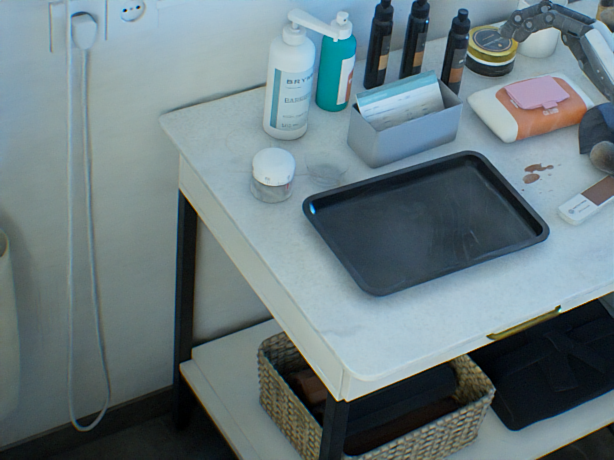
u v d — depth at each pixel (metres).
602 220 2.119
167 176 2.266
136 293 2.389
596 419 2.528
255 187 2.023
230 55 2.189
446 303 1.929
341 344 1.838
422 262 1.982
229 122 2.160
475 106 2.246
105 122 2.116
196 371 2.466
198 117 2.157
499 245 2.035
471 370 2.411
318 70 2.196
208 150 2.100
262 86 2.273
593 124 2.284
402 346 1.853
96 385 2.470
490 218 2.078
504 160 2.194
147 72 2.108
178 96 2.175
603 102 2.357
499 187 2.119
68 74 1.915
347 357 1.822
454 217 2.067
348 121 2.209
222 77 2.207
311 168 2.106
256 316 2.626
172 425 2.607
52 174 2.114
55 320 2.308
